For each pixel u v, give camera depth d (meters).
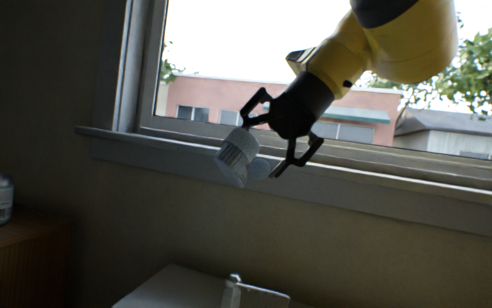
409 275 0.551
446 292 0.533
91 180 0.778
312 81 0.401
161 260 0.717
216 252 0.671
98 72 0.741
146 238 0.729
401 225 0.553
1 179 0.638
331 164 0.648
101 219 0.770
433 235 0.537
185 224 0.694
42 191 0.833
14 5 0.849
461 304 0.526
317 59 0.400
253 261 0.644
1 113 0.876
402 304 0.555
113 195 0.757
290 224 0.617
